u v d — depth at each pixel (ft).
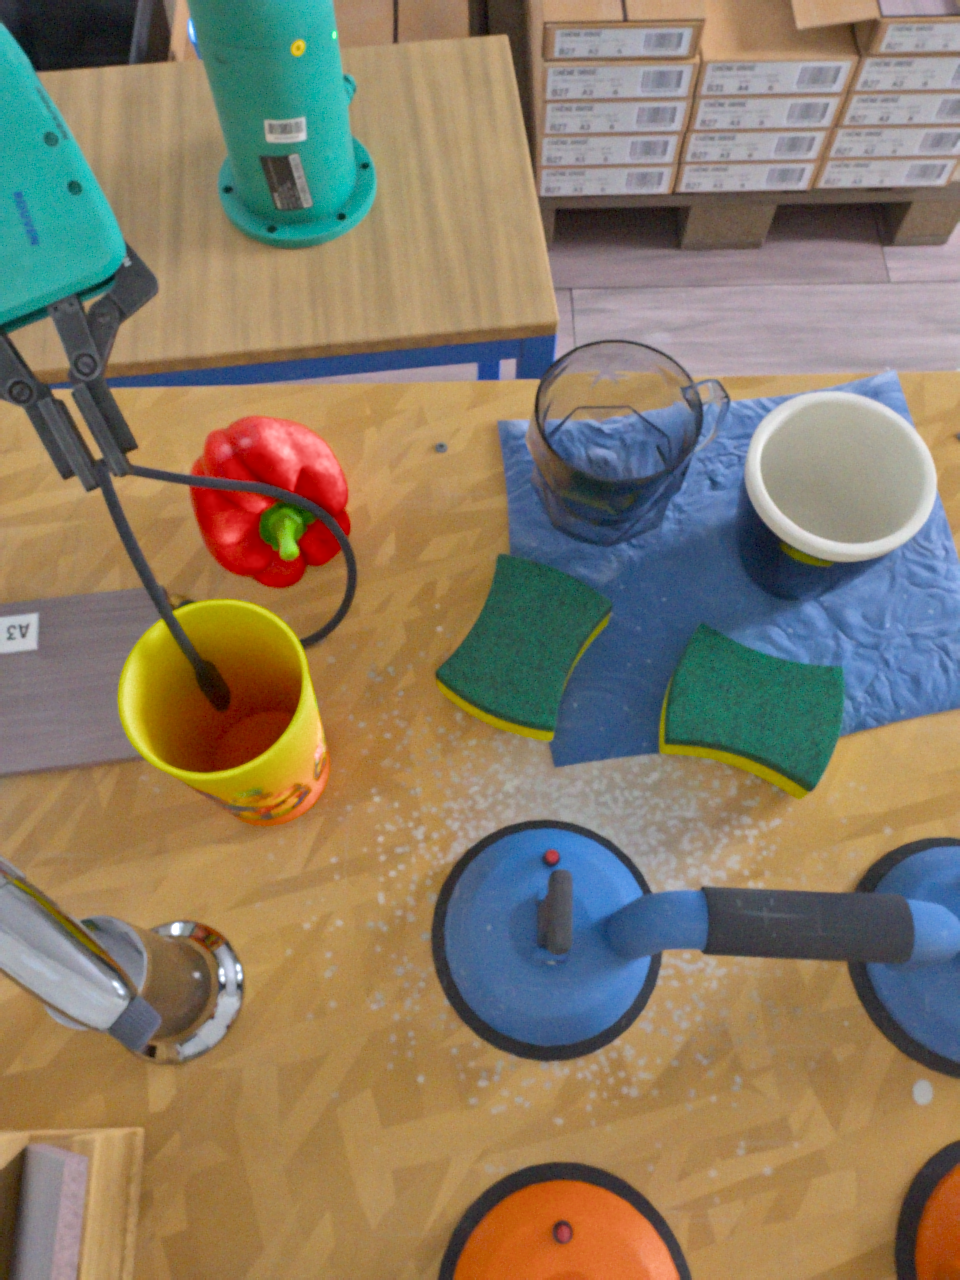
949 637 1.866
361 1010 1.623
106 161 2.666
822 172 5.228
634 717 1.804
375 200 2.619
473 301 2.496
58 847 1.719
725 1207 1.520
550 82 4.676
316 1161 1.540
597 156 5.069
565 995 1.550
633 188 5.263
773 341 5.534
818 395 1.712
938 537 1.945
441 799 1.754
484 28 6.459
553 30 4.451
